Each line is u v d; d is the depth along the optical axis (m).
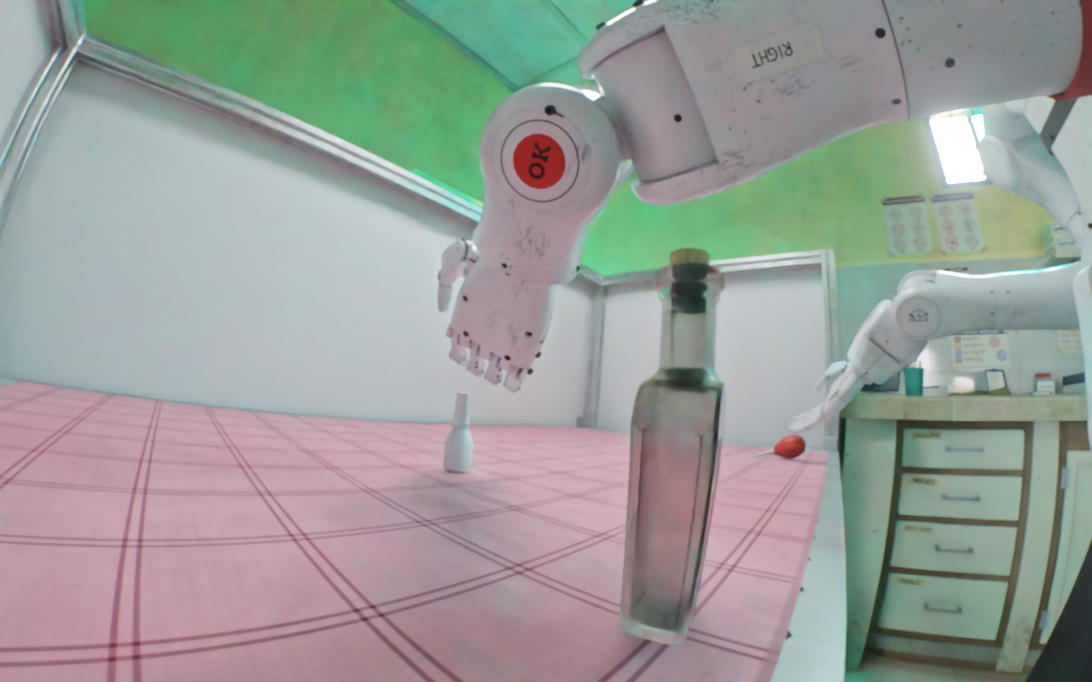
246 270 0.627
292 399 0.692
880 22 0.093
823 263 1.000
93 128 0.391
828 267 0.997
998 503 0.752
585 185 0.192
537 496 0.336
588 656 0.110
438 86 1.988
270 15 1.246
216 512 0.170
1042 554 0.621
